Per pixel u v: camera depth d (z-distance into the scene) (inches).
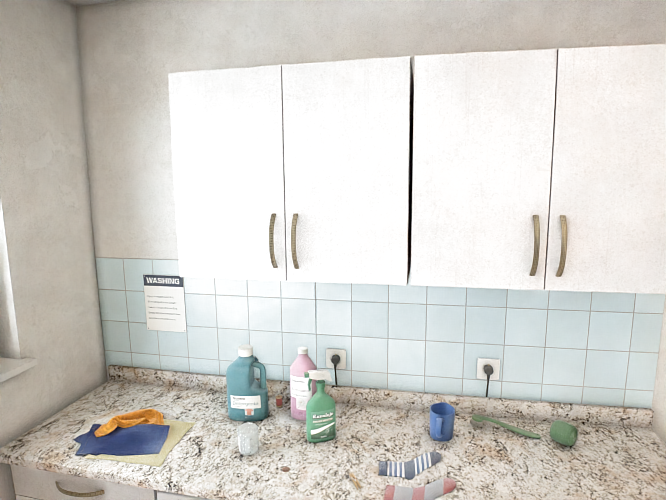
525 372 67.60
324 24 65.97
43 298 69.27
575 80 48.40
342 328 72.60
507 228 52.31
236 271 60.34
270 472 55.92
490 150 51.37
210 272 61.17
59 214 72.08
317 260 57.74
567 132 49.38
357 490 52.42
